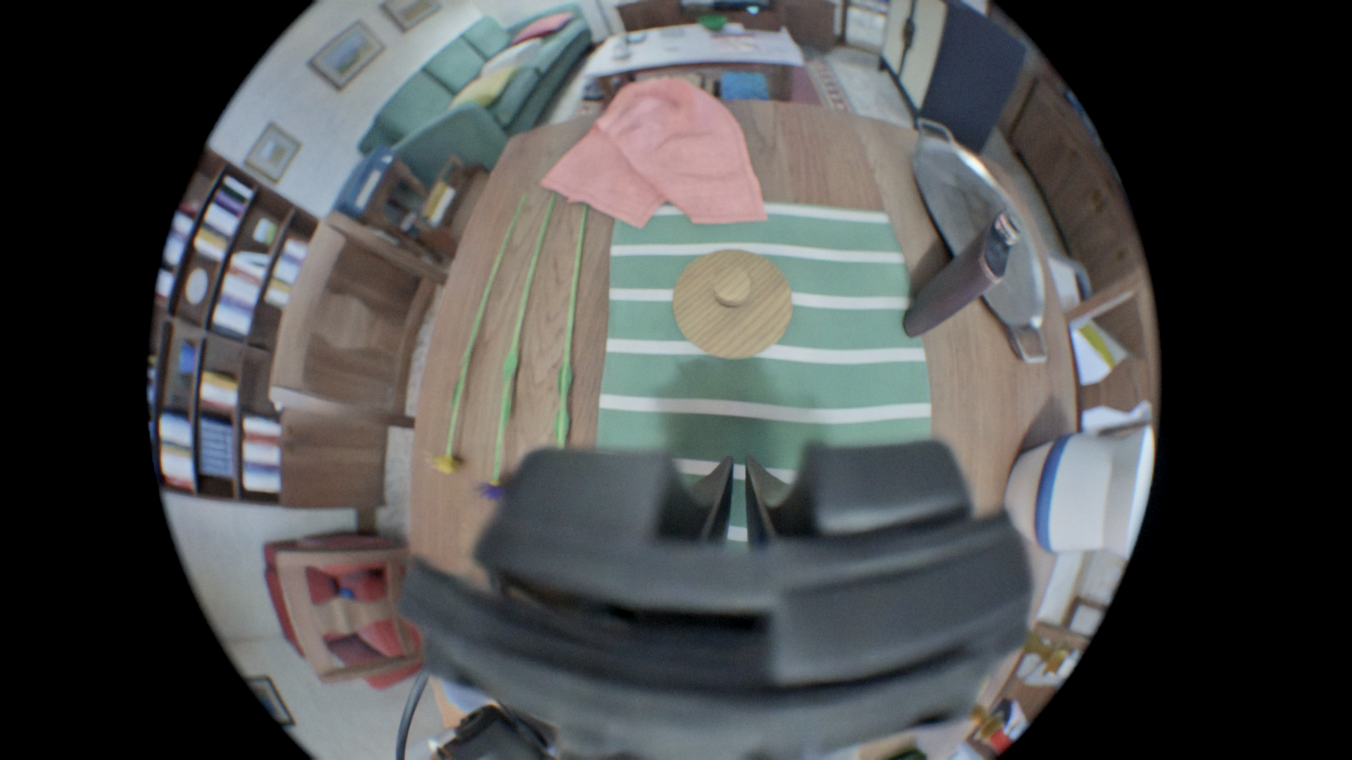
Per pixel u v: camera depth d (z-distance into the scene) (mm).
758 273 269
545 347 317
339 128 747
